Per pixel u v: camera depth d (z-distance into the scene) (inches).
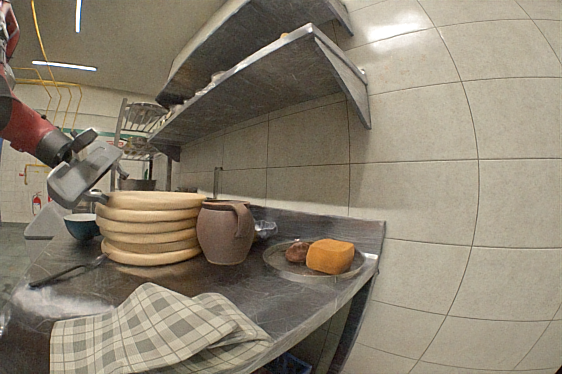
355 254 15.40
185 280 10.63
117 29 51.69
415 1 10.99
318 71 15.16
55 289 5.42
